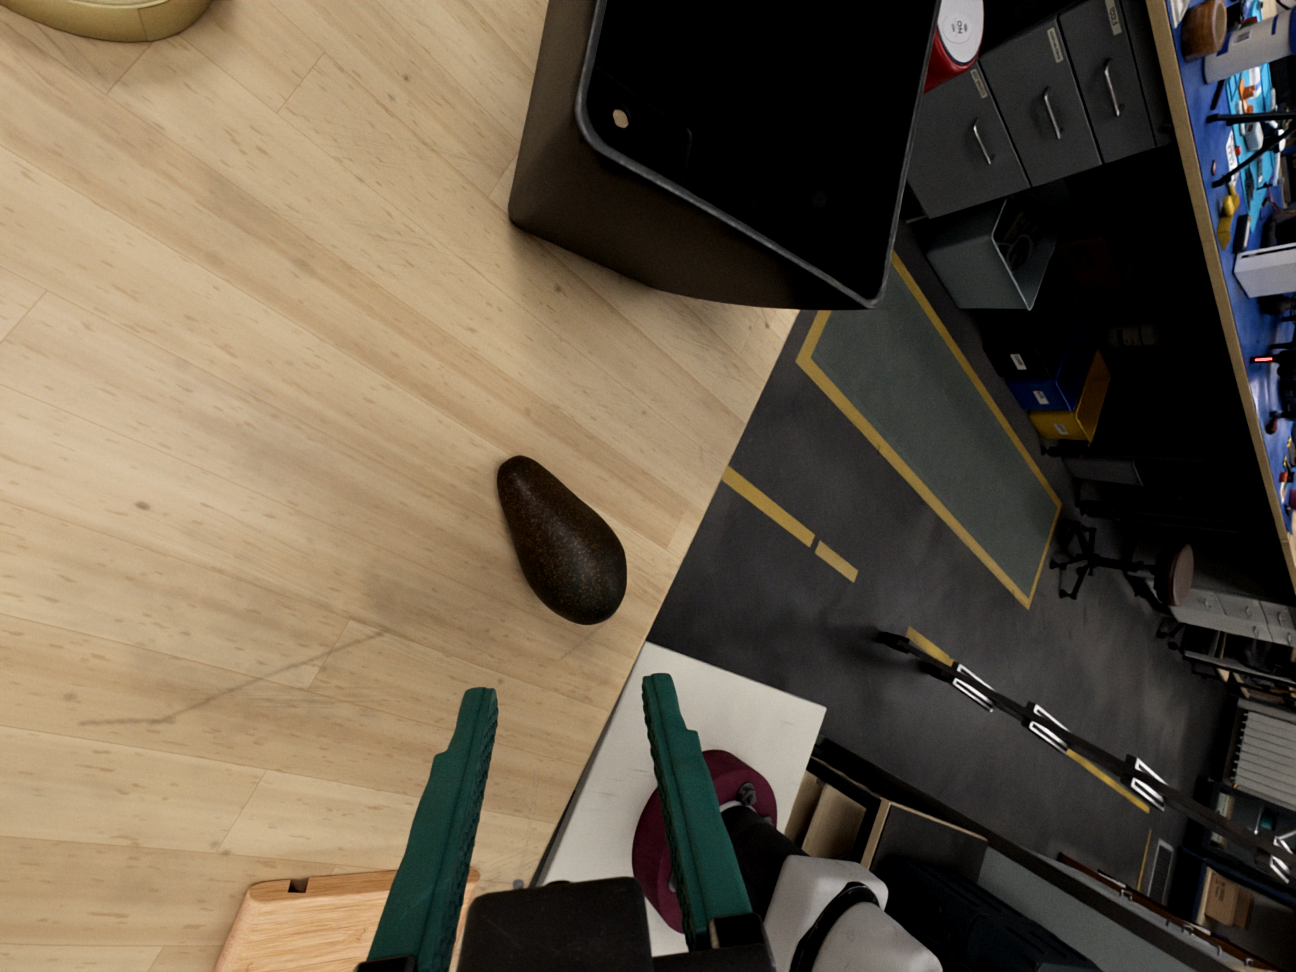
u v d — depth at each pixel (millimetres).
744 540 1701
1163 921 2778
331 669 310
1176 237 2366
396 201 310
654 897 538
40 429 241
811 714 717
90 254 245
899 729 2302
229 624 283
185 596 272
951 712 2546
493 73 334
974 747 2705
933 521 2320
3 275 233
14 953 251
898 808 1176
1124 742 4020
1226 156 1526
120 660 261
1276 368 2120
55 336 242
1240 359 1843
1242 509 3753
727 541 1661
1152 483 3907
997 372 2524
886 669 2209
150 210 255
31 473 241
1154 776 1632
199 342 267
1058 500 3041
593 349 387
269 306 281
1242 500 3672
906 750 2347
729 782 575
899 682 2272
